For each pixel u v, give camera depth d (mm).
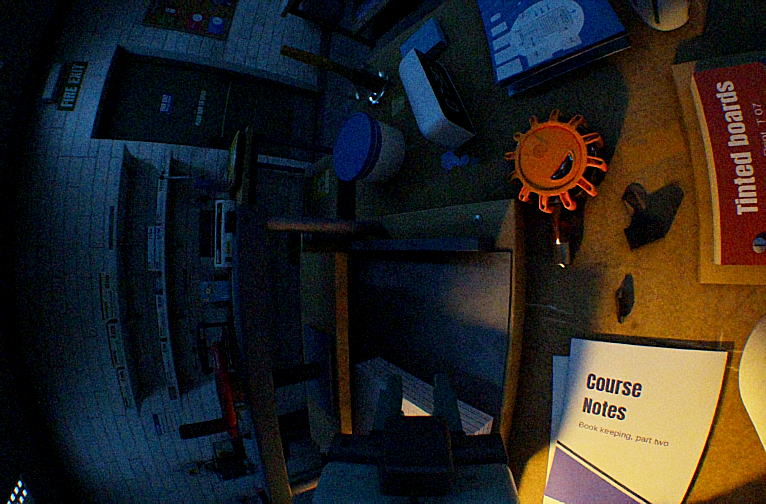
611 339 202
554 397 239
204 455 1779
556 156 220
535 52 228
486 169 315
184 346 1798
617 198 201
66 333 1204
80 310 1293
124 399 1280
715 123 107
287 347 2366
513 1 249
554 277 252
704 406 122
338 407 330
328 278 342
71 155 1228
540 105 254
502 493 87
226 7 1852
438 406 168
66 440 1050
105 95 1405
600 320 212
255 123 2322
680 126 148
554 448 229
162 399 1635
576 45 192
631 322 188
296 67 2383
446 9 345
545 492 223
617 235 202
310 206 2258
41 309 1087
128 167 1462
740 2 70
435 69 330
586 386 212
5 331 805
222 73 2049
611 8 158
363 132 394
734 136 97
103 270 1426
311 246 443
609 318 205
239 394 274
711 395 119
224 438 1918
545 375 252
